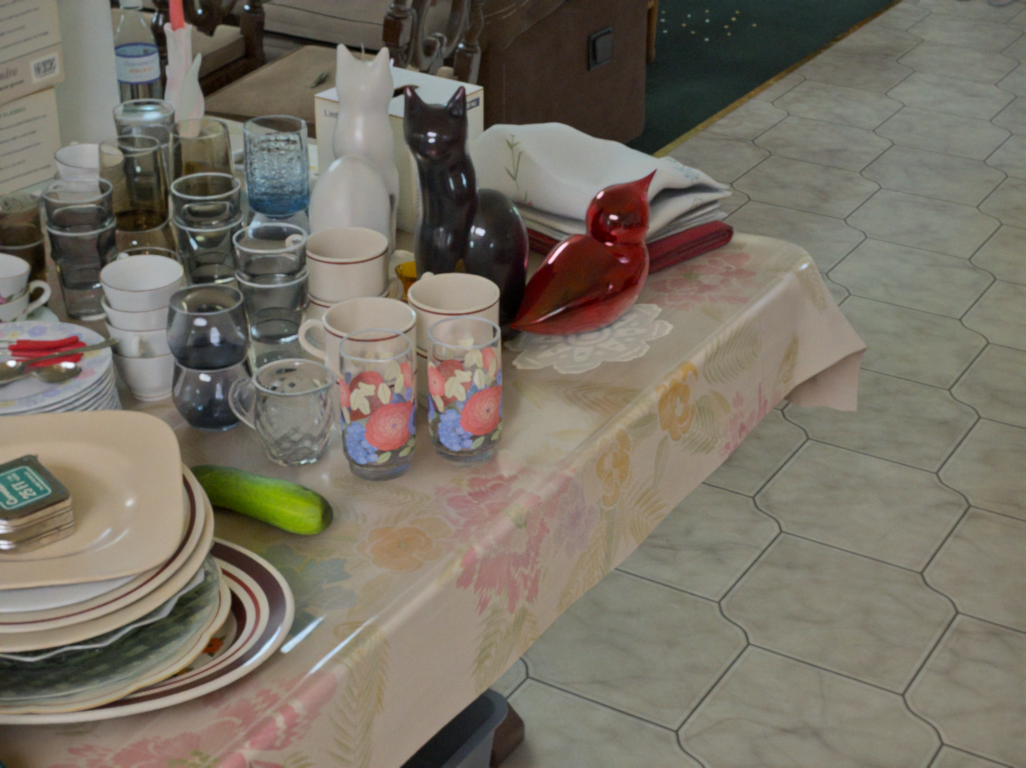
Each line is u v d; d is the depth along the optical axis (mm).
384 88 2115
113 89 2496
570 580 1807
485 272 1995
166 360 1866
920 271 4109
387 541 1654
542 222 2230
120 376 1890
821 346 2277
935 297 3980
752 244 2289
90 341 1851
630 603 2899
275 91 3678
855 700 2673
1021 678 2724
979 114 5115
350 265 1934
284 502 1640
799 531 3099
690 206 2221
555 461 1789
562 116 4369
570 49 4323
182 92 2606
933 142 4900
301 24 4298
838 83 5368
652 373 1965
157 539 1441
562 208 2209
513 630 1716
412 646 1568
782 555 3030
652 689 2695
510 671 2734
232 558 1562
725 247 2284
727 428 2080
